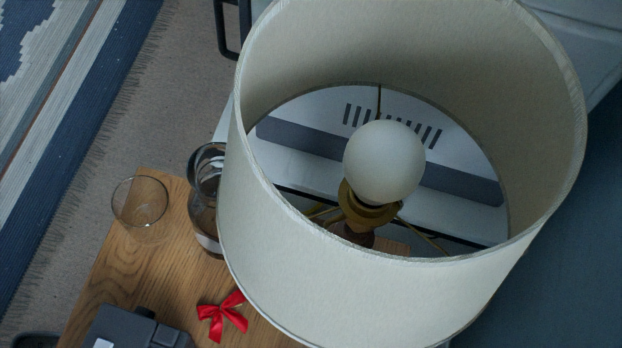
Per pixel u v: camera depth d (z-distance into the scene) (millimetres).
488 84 496
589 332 690
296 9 426
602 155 797
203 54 1670
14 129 1538
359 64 553
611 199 733
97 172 1508
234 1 631
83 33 1668
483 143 562
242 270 473
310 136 807
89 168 1512
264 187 345
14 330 1343
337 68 555
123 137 1552
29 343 1321
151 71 1637
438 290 366
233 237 459
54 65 1621
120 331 696
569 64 385
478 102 527
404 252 840
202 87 1627
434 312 404
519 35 423
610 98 826
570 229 832
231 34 1703
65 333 769
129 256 814
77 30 1671
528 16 402
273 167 858
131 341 692
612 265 682
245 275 473
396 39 509
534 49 417
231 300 791
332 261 351
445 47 496
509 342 942
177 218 840
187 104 1603
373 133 432
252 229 402
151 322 702
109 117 1573
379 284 358
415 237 1095
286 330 483
